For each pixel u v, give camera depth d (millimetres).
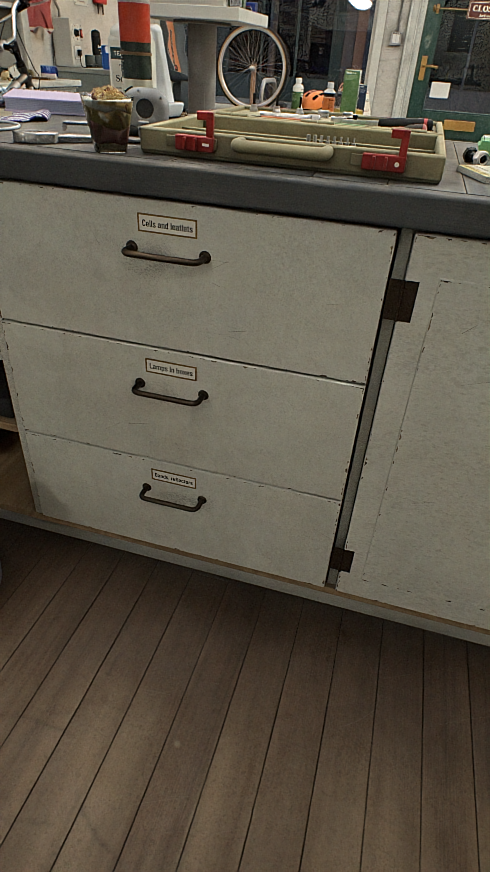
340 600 1222
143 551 1319
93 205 828
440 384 826
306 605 1233
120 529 1220
